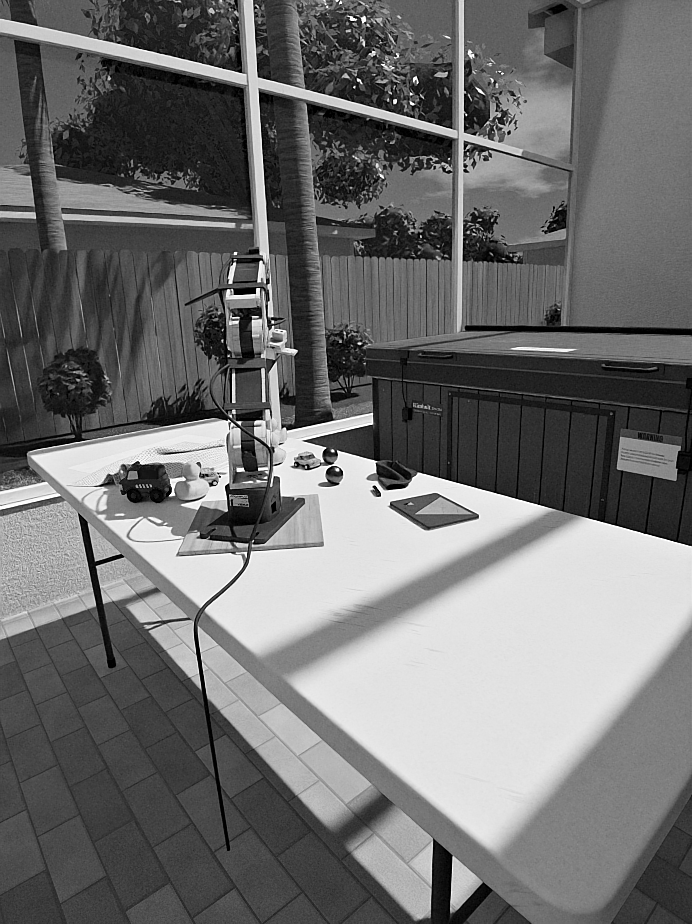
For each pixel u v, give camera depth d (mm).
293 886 1074
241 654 673
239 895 1059
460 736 505
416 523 1009
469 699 553
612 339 2415
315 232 4746
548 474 2120
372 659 625
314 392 5042
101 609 1734
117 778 1352
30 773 1368
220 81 2304
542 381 2026
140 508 1145
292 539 938
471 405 2337
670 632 645
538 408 2093
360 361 6707
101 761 1406
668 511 1795
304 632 683
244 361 1049
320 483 1261
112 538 1044
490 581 788
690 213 3681
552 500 2130
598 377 1859
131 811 1256
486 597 746
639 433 1816
